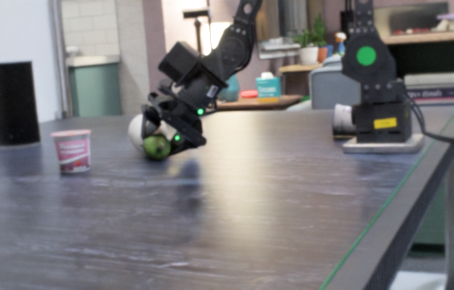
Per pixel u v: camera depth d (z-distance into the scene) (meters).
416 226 0.823
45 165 1.271
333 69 3.133
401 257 0.715
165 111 1.176
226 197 0.884
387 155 1.117
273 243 0.662
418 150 1.144
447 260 1.849
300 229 0.706
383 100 1.142
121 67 3.584
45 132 1.876
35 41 2.193
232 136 1.503
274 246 0.652
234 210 0.810
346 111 1.344
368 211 0.760
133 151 1.376
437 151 1.139
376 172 0.980
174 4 3.554
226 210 0.812
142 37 3.508
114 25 3.551
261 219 0.758
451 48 2.863
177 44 1.198
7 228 0.800
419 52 2.915
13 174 1.193
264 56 4.838
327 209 0.782
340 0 6.395
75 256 0.666
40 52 2.215
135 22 3.510
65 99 2.290
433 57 2.896
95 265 0.632
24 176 1.163
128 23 3.527
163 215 0.810
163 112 1.175
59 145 1.153
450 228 1.840
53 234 0.757
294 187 0.917
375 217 0.740
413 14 5.946
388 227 0.701
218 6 4.103
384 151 1.136
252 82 4.642
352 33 1.143
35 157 1.389
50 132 1.866
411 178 0.936
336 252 0.620
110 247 0.689
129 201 0.902
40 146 1.567
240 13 1.186
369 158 1.100
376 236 0.672
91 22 3.602
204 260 0.624
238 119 1.859
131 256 0.652
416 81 2.696
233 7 4.331
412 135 1.218
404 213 0.752
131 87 3.579
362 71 1.141
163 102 1.202
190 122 1.225
